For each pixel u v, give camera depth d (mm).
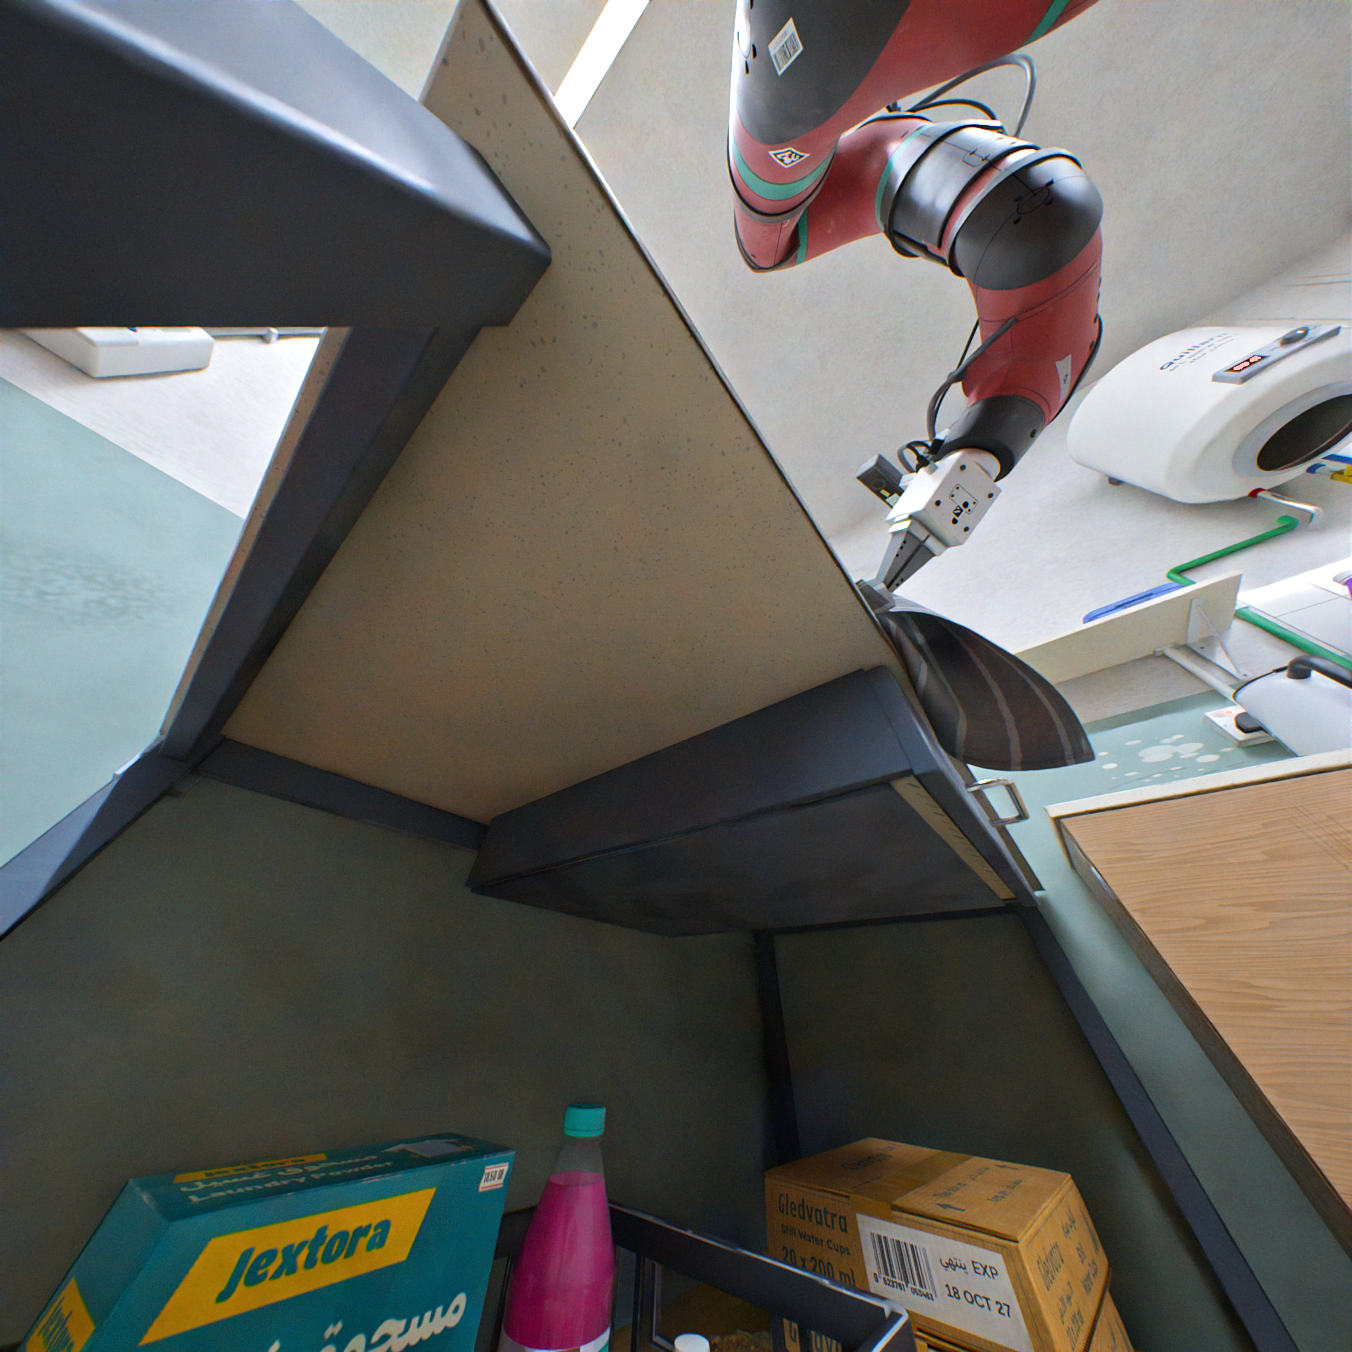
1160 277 1527
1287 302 1414
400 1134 489
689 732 452
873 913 602
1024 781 1053
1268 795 560
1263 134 1281
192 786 490
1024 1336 360
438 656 369
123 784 411
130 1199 198
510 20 1176
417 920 603
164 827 463
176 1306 167
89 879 411
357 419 183
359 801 565
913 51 256
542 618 330
